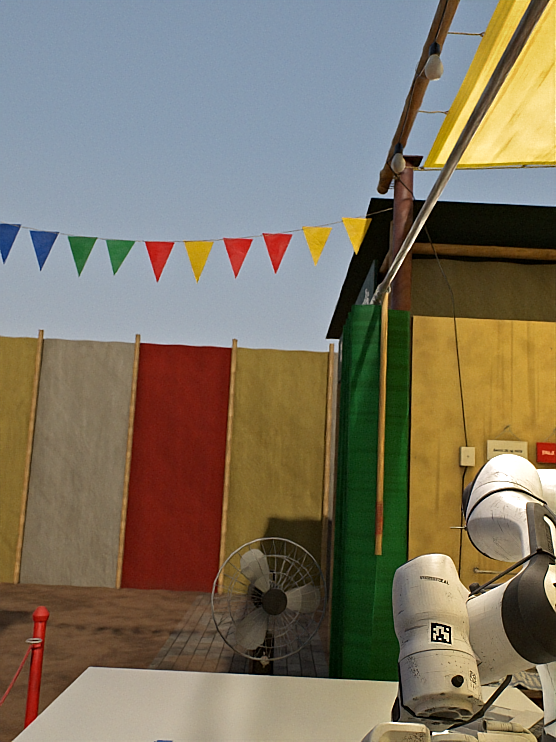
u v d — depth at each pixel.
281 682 2.034
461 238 3.685
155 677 2.024
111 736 1.555
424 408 2.996
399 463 2.480
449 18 2.043
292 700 1.872
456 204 3.328
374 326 2.487
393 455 2.479
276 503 9.006
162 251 3.151
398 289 3.055
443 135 2.813
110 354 9.303
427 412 2.994
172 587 8.843
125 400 9.205
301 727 1.669
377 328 2.484
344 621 2.350
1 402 9.192
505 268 3.446
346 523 2.407
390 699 1.922
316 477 9.086
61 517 8.989
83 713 1.694
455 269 3.451
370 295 3.894
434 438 2.977
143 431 9.131
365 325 2.495
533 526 0.909
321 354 9.336
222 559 8.823
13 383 9.247
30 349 9.286
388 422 2.493
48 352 9.291
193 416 9.210
